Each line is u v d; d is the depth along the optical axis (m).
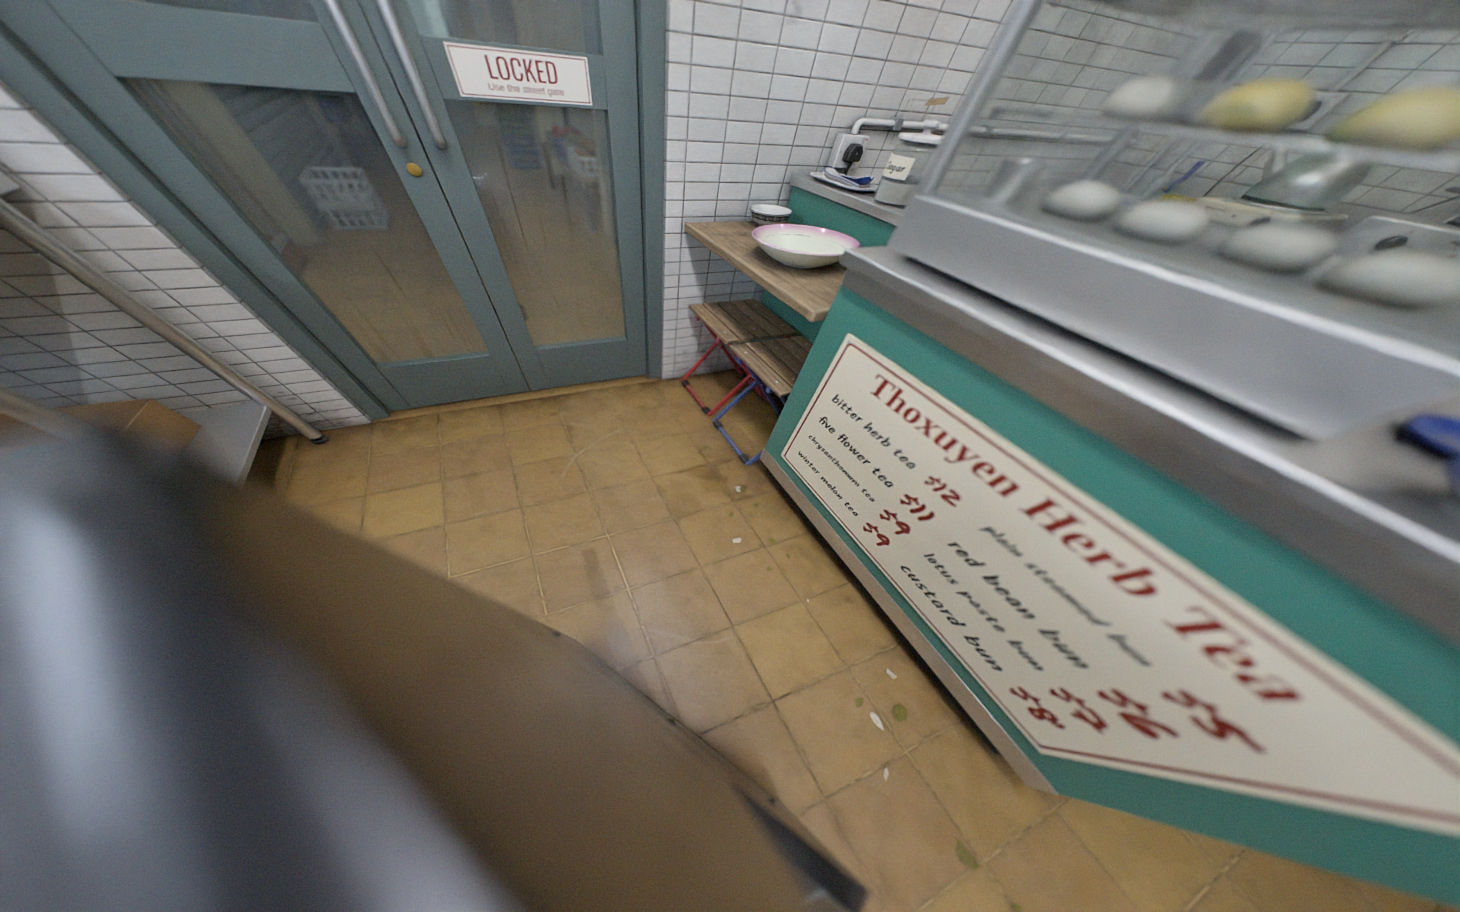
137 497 0.097
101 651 0.073
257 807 0.061
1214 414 0.362
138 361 0.956
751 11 0.792
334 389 1.198
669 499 1.219
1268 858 0.729
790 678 0.883
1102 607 0.490
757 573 1.062
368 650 0.105
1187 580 0.408
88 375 0.946
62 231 0.732
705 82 0.865
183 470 0.129
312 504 1.106
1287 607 0.356
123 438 0.120
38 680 0.070
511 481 1.221
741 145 0.998
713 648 0.916
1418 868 0.339
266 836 0.058
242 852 0.057
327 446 1.263
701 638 0.930
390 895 0.055
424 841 0.060
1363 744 0.339
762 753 0.782
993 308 0.504
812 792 0.745
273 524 0.145
